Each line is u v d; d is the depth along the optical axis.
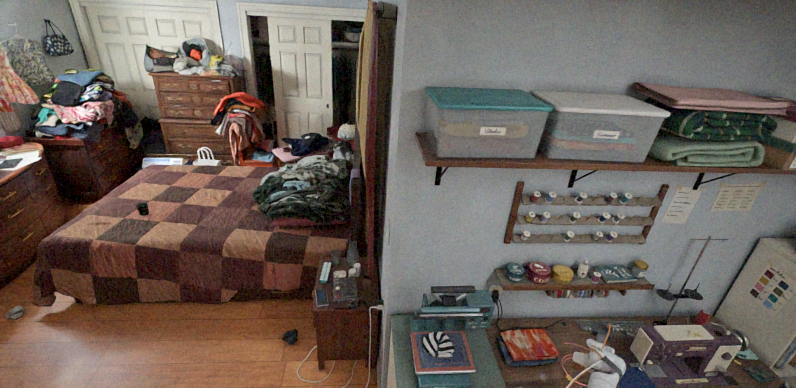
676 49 1.452
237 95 4.159
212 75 4.429
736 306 2.014
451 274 1.890
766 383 1.754
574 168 1.319
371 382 2.470
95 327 2.742
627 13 1.379
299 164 3.817
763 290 1.880
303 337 2.763
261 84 5.241
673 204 1.787
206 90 4.490
